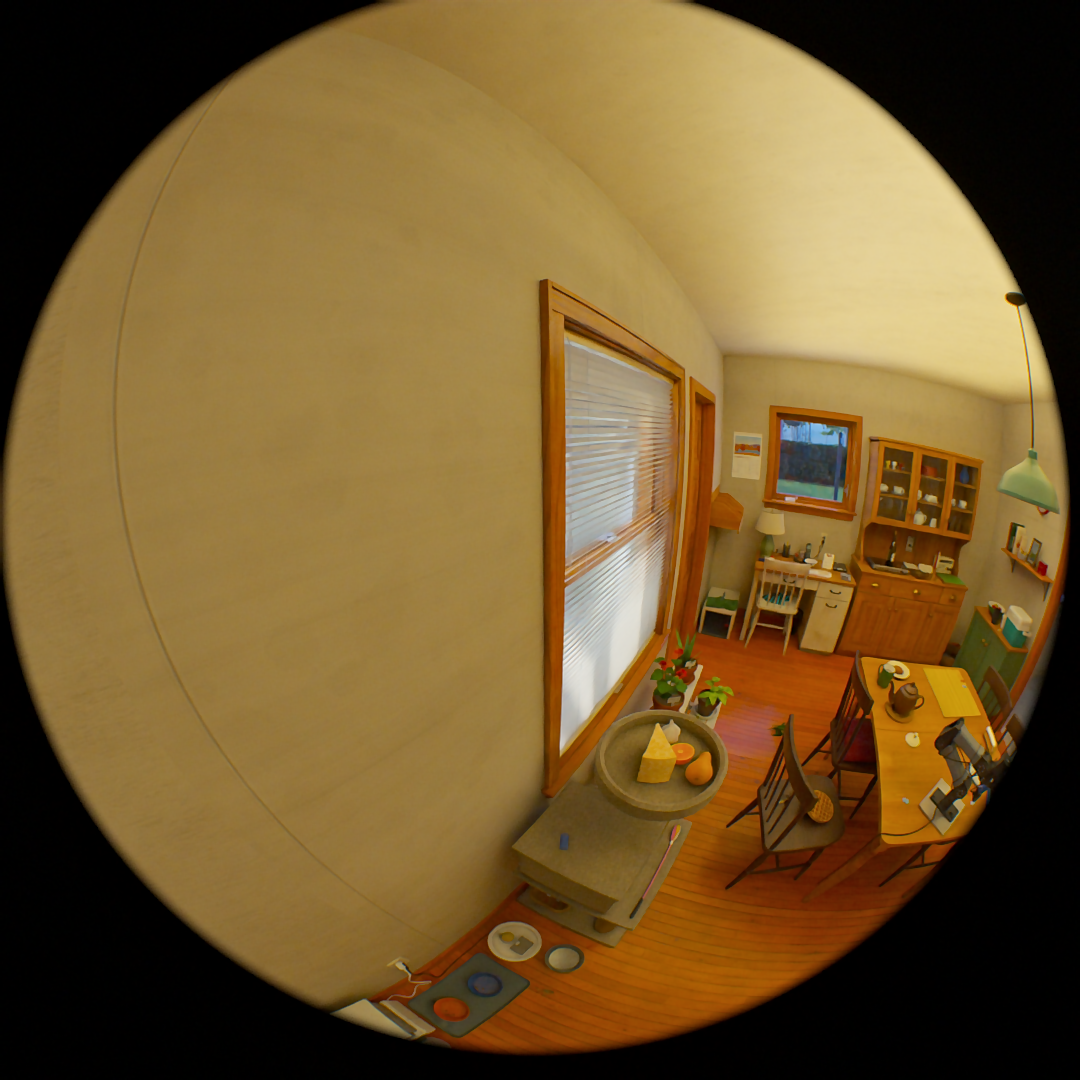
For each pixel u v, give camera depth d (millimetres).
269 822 252
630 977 441
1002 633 737
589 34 156
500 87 313
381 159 266
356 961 270
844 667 2087
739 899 699
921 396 1654
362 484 376
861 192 330
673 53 167
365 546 389
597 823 766
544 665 772
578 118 415
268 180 174
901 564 1911
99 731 92
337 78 138
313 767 326
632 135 455
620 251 839
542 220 546
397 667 443
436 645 500
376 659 413
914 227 303
